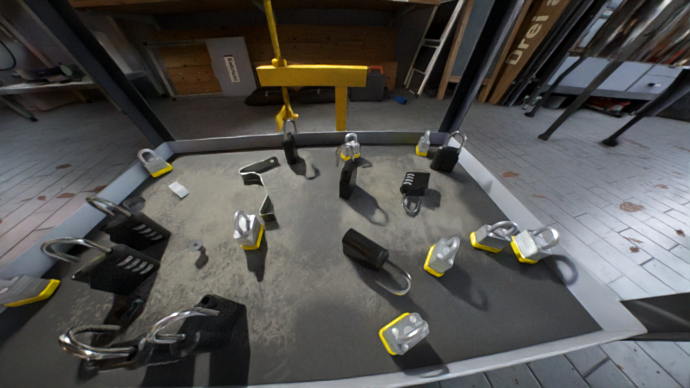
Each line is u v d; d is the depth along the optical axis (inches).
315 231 10.48
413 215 11.45
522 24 47.23
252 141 16.74
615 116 57.22
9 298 6.31
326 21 50.71
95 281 6.24
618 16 27.13
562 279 8.34
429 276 8.64
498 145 35.45
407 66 62.25
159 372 5.71
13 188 23.47
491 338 6.70
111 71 11.01
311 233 10.38
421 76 65.20
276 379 5.81
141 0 30.52
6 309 6.68
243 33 49.24
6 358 5.57
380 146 17.63
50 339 6.09
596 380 10.47
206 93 56.83
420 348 6.54
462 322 7.15
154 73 55.77
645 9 24.09
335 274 8.71
